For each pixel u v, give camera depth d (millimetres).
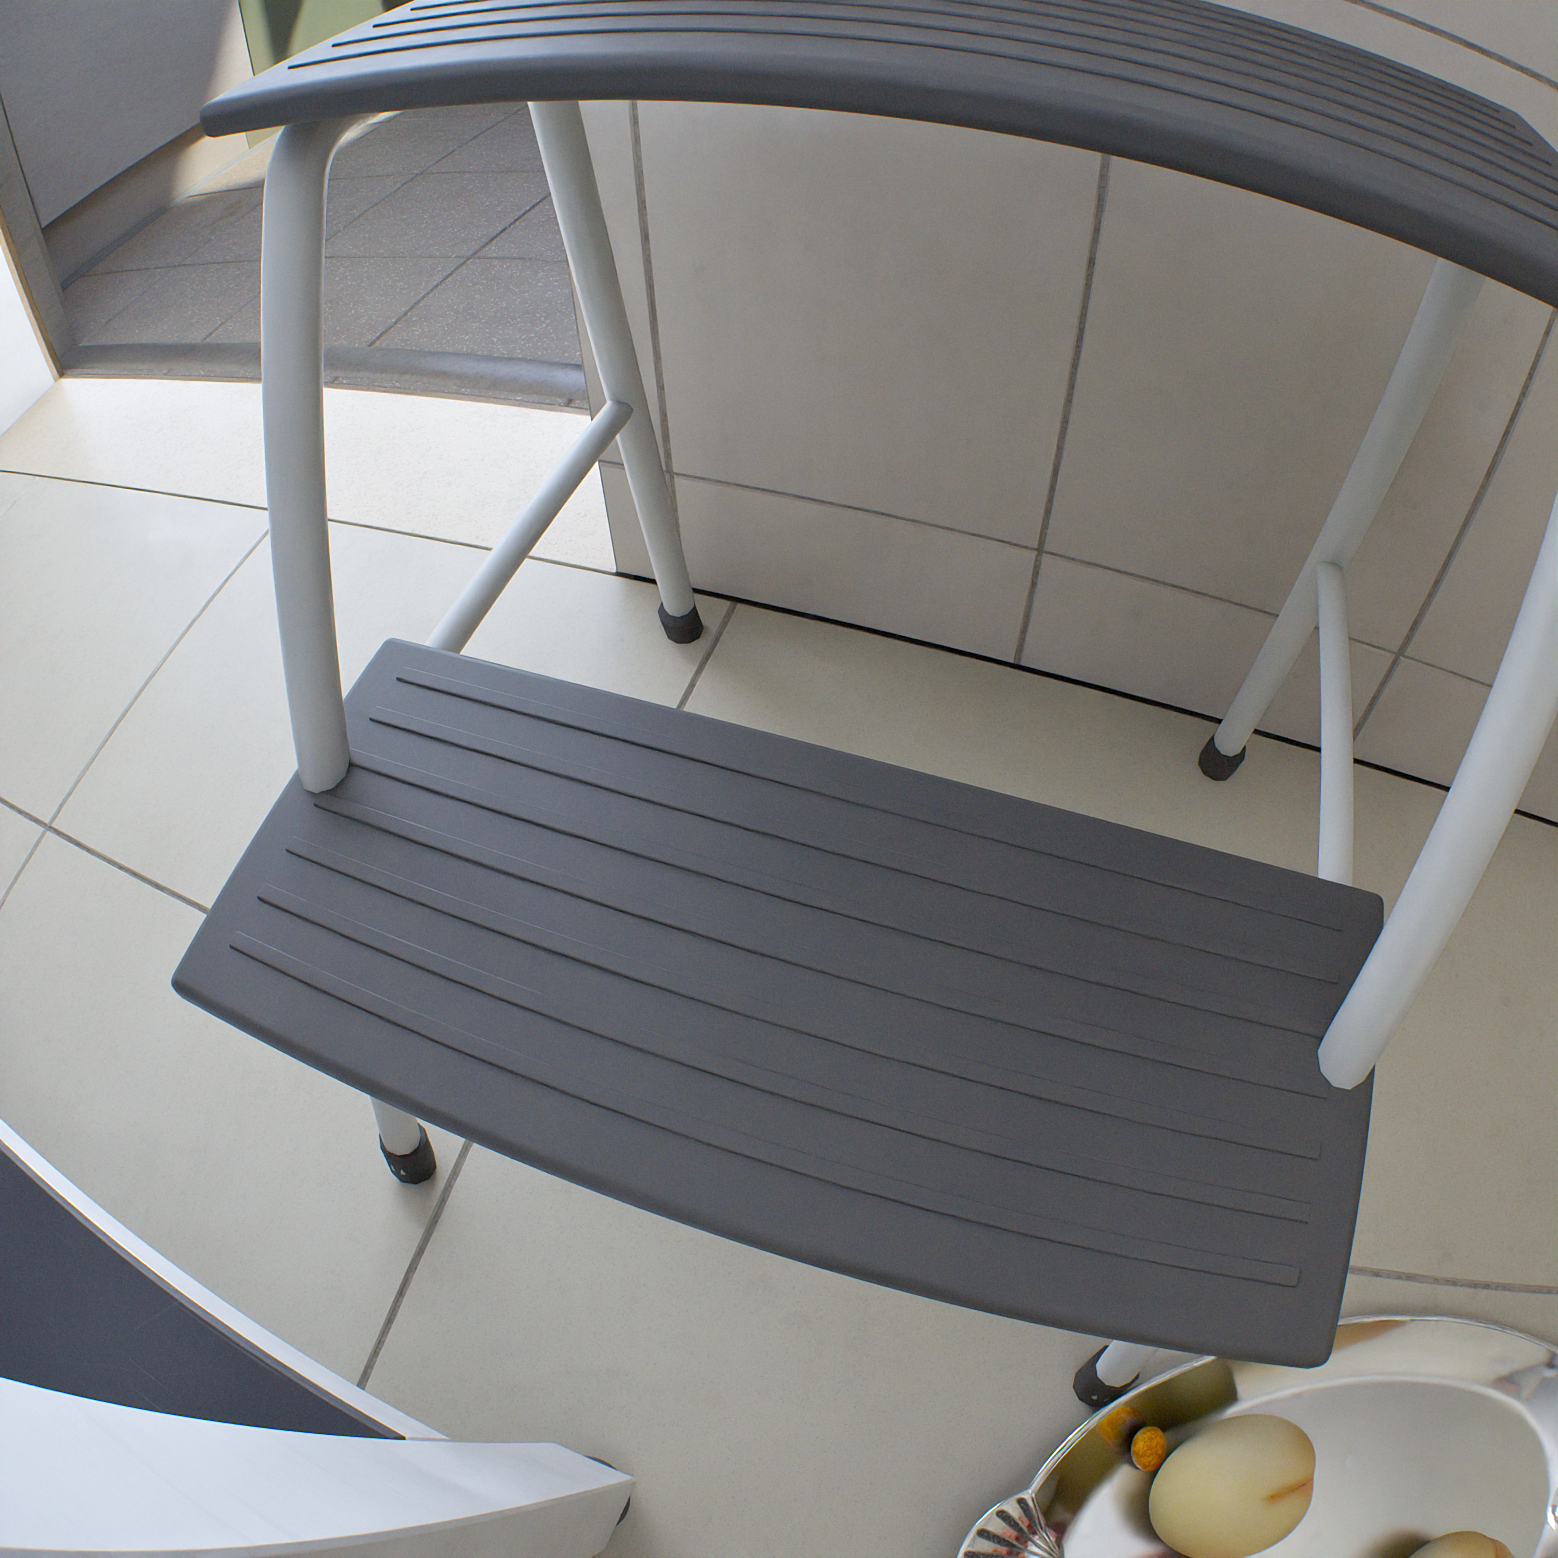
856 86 186
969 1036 322
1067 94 175
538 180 1327
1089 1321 265
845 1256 281
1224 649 658
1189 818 663
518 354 1012
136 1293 273
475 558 822
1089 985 330
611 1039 323
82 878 644
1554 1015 556
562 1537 296
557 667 749
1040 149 440
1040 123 181
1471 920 605
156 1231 497
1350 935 336
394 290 1133
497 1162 538
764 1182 295
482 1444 322
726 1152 301
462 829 371
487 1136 304
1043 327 525
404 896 353
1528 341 401
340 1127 547
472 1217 518
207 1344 265
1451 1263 469
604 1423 451
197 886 642
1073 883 353
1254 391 504
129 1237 321
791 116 467
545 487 507
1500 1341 414
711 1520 419
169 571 838
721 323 591
